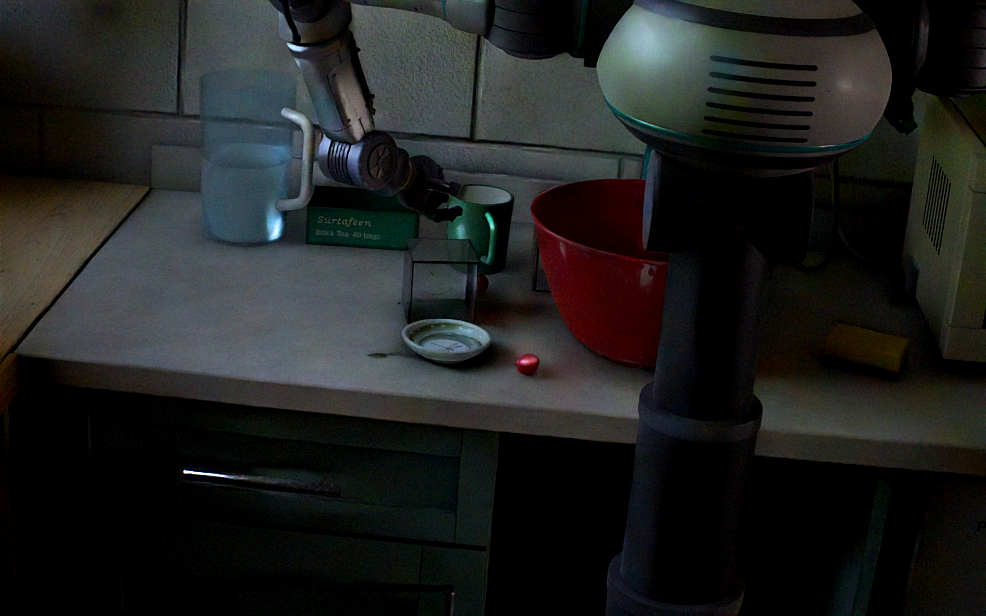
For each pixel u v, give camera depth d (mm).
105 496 1832
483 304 1993
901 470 1952
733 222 1454
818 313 2053
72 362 1755
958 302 1879
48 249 2051
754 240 1462
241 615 1883
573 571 2487
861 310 2074
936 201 2016
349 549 1834
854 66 1352
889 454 1732
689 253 1478
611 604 1619
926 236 2057
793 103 1333
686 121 1357
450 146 2271
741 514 1574
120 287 1952
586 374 1824
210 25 2233
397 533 1823
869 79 1365
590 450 2416
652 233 1462
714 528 1552
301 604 1872
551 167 2273
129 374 1755
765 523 2440
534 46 1429
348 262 2090
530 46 1429
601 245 1982
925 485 1820
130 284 1964
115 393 1786
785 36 1332
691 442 1518
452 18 1453
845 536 1928
